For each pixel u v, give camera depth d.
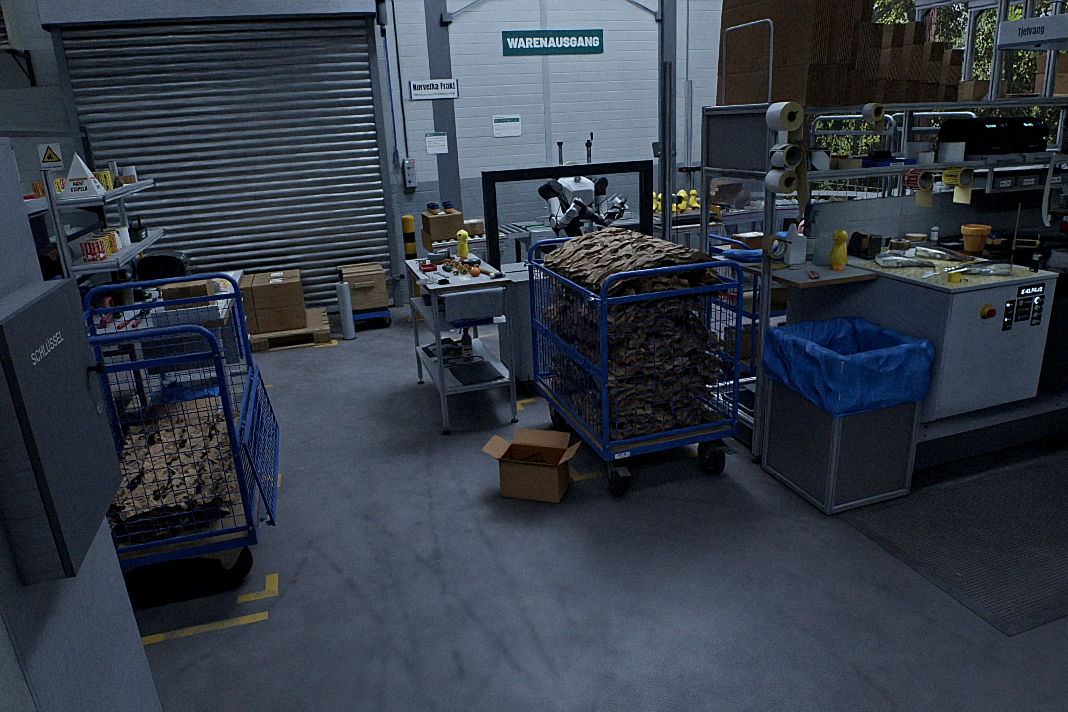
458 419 4.484
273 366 5.715
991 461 3.568
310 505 3.534
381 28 6.437
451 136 7.163
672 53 7.600
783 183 3.152
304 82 6.539
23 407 0.961
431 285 4.075
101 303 4.363
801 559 2.889
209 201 6.577
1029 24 3.197
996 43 3.467
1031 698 2.114
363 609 2.737
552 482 3.410
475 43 6.978
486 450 3.494
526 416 4.473
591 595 2.750
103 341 2.416
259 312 6.076
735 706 2.181
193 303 3.646
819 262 3.655
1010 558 2.780
